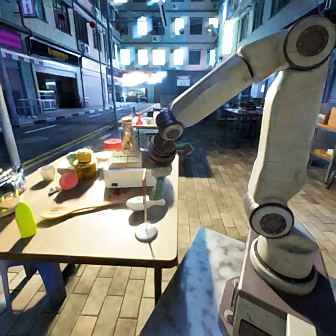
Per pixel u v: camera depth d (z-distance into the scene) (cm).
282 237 33.9
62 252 45.8
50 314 95.7
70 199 68.6
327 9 457.7
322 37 24.0
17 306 99.1
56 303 98.9
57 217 57.0
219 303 51.2
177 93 792.3
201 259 64.8
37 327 90.2
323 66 25.7
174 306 50.3
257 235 47.8
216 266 62.2
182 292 53.9
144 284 111.5
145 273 118.3
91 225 55.3
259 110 436.0
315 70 26.0
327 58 25.5
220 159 327.4
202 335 44.4
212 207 188.0
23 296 104.0
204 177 255.4
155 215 60.2
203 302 51.4
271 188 32.1
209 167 291.0
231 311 44.7
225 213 178.6
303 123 28.3
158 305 50.5
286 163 30.6
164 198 70.0
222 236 75.4
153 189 46.0
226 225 162.4
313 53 24.7
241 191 219.8
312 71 26.2
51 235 51.2
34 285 109.9
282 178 31.1
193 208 185.8
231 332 41.4
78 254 45.3
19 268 120.3
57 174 89.4
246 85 30.4
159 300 51.8
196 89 30.1
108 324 91.8
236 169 284.5
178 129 33.0
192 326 46.0
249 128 495.2
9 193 56.3
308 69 26.9
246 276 36.9
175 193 73.6
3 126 179.3
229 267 61.9
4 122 178.7
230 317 43.5
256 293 33.8
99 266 122.4
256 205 33.4
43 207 63.6
